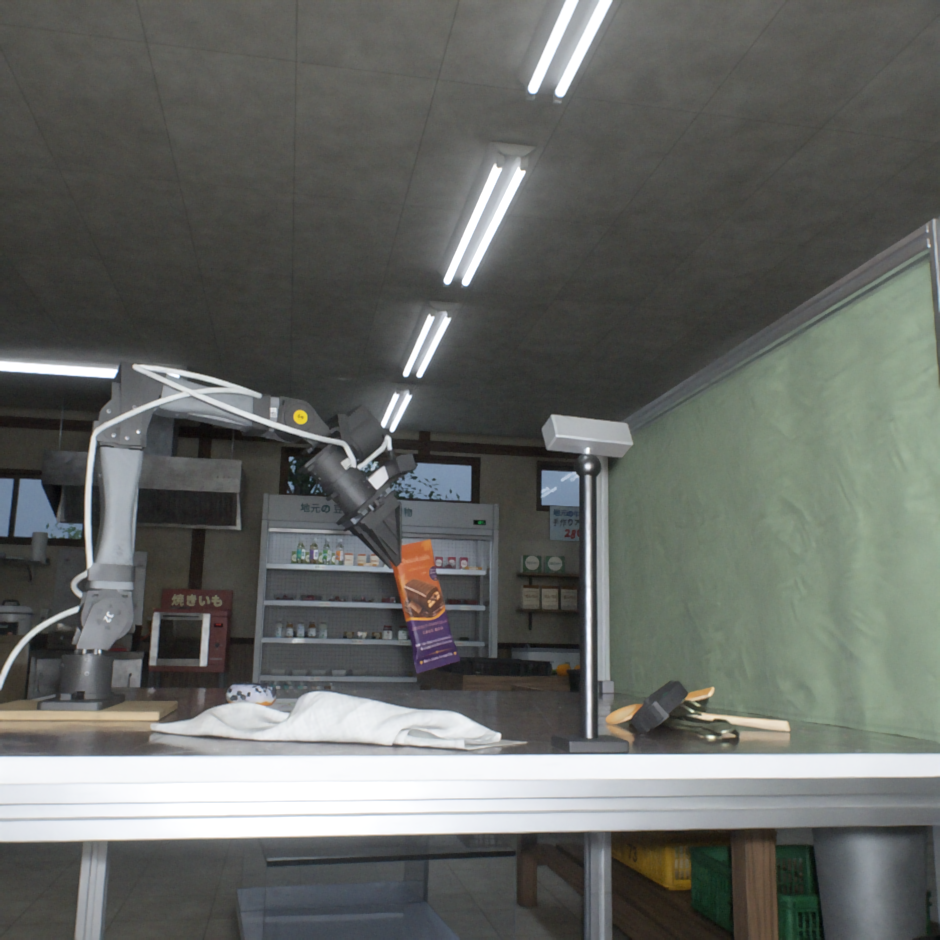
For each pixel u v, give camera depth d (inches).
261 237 169.52
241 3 107.50
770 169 142.31
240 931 113.28
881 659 46.99
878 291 48.22
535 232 165.41
